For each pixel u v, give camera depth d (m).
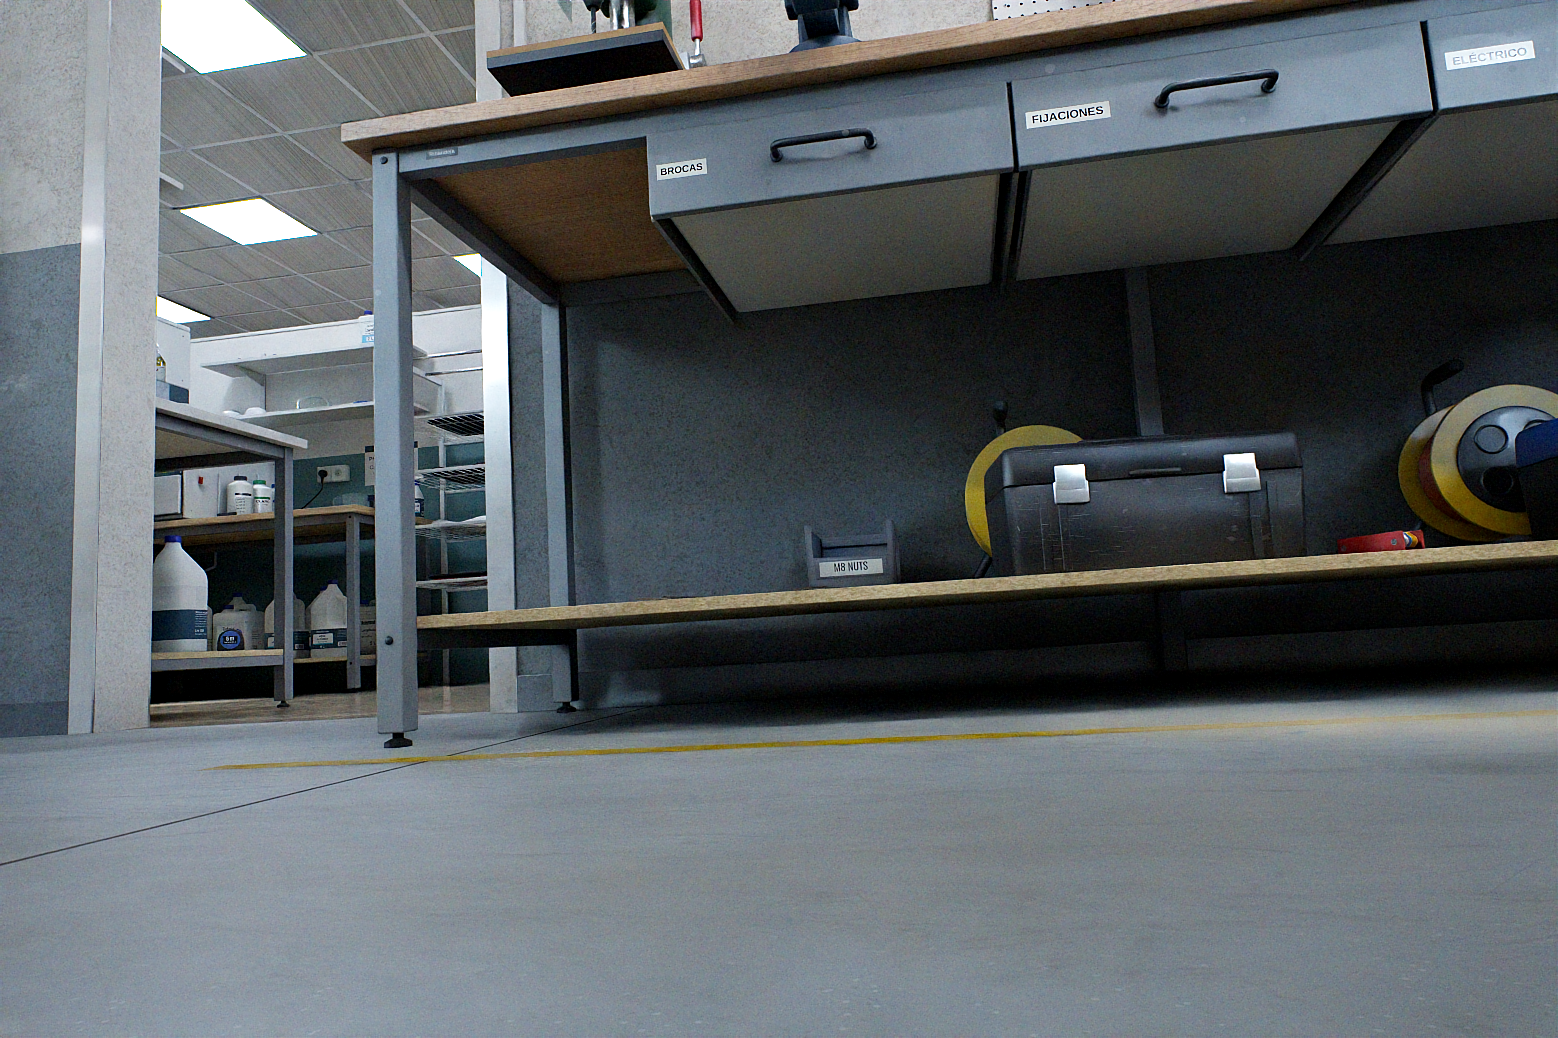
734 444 2.047
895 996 0.320
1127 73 1.288
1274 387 1.876
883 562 1.665
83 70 2.436
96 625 2.263
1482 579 1.779
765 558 2.010
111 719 2.282
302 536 5.148
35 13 2.481
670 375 2.087
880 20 2.091
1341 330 1.866
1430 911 0.376
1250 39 1.279
